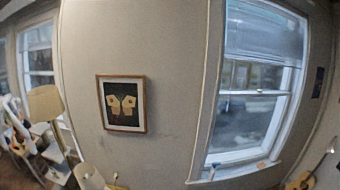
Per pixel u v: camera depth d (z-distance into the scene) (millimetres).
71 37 669
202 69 786
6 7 463
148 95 803
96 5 638
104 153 903
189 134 897
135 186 1034
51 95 724
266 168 1073
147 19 692
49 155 953
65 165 1144
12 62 1202
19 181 627
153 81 783
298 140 1101
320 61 852
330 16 723
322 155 793
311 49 788
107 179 997
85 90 764
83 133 845
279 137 1104
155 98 811
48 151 1001
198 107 847
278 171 1231
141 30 705
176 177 1019
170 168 979
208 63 759
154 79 781
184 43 741
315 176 711
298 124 1017
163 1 671
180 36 729
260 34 776
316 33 772
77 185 1199
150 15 687
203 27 724
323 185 550
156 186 1045
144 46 729
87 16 649
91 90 768
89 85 759
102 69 741
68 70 720
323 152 794
